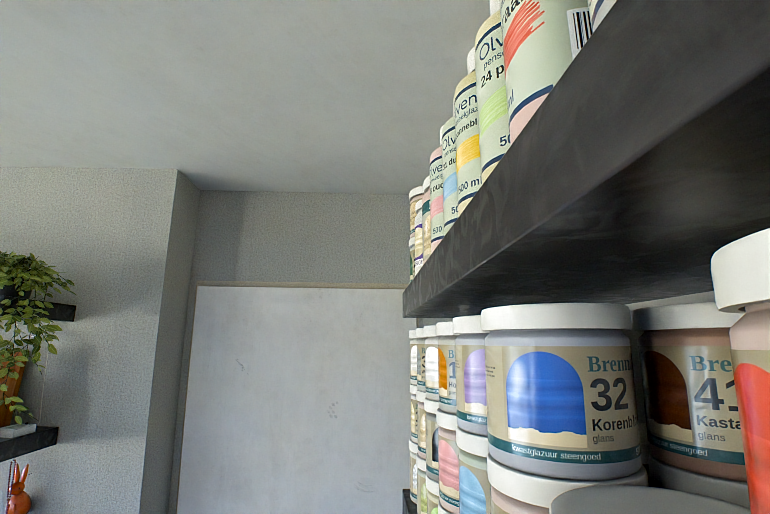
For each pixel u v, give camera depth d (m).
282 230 1.486
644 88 0.102
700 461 0.216
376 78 0.860
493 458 0.255
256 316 1.394
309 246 1.478
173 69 0.829
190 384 1.337
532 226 0.173
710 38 0.081
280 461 1.300
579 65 0.134
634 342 0.487
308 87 0.892
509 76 0.220
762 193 0.129
